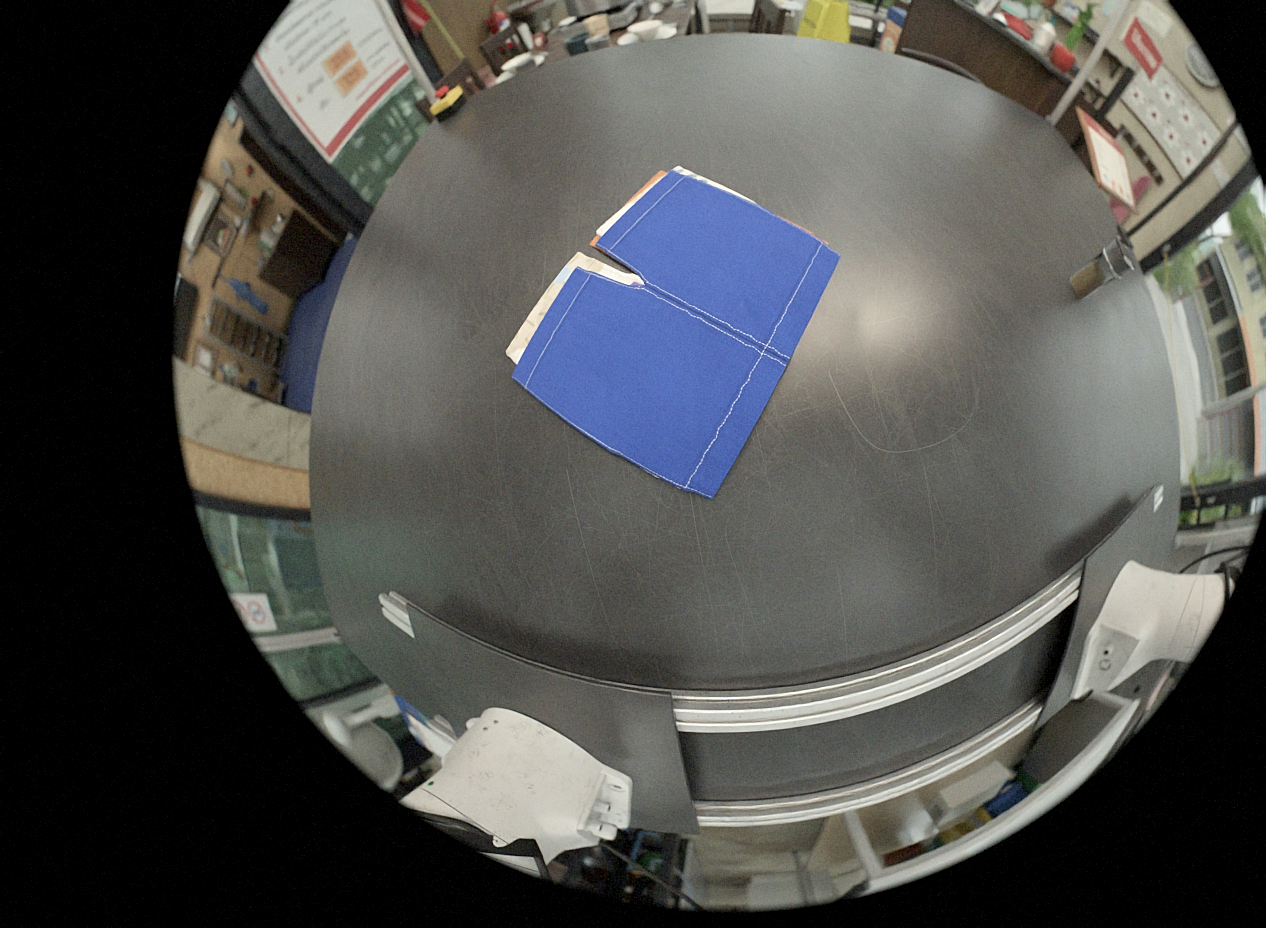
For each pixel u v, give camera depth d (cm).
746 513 21.9
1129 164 64.7
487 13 100.8
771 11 65.7
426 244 31.1
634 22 83.4
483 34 110.0
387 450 22.1
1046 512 19.9
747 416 23.4
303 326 127.6
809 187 31.7
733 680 16.9
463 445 22.9
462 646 13.2
